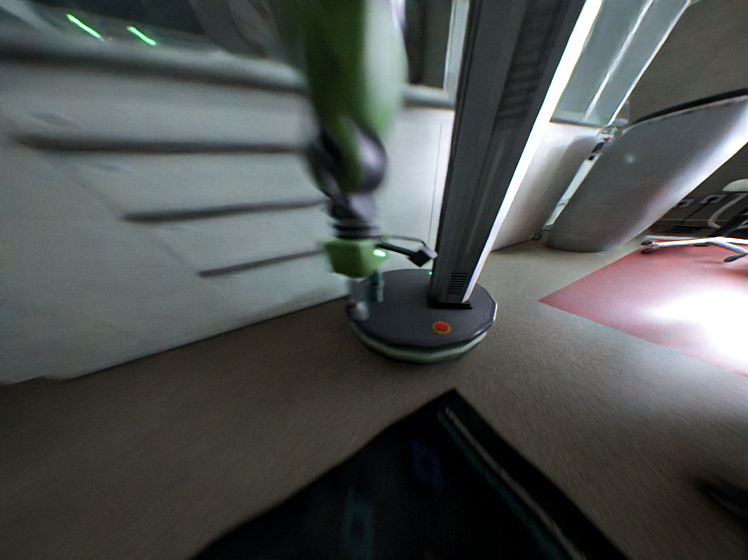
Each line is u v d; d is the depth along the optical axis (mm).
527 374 484
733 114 693
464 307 458
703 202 1432
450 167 287
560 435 361
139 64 311
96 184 369
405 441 372
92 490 356
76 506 338
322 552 263
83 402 544
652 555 239
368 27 80
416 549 259
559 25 150
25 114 294
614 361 493
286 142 458
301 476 344
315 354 628
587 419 381
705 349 498
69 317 489
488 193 256
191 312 631
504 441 357
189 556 275
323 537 275
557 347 553
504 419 396
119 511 326
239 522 300
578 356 518
